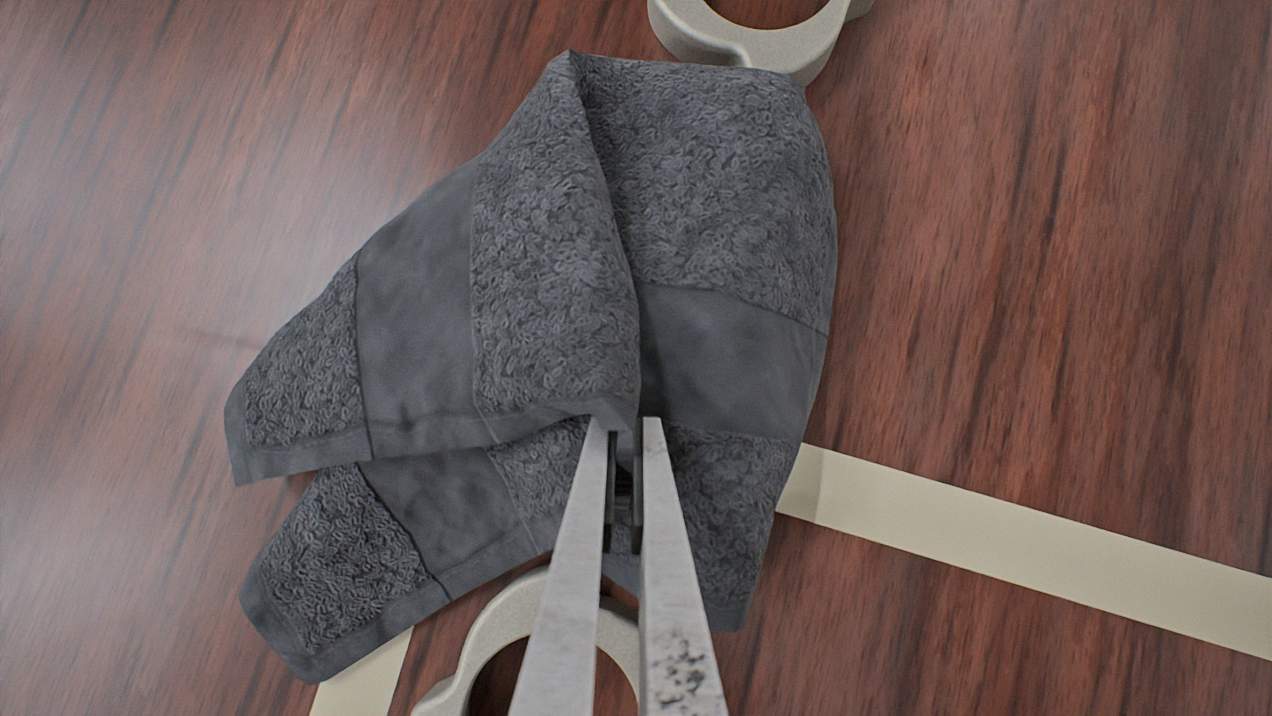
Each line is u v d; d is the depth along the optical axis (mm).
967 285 187
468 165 171
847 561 176
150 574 183
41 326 198
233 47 211
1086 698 167
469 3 210
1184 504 174
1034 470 177
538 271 151
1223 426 177
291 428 165
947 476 178
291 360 167
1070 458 178
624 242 162
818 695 170
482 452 165
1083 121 194
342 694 175
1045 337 184
